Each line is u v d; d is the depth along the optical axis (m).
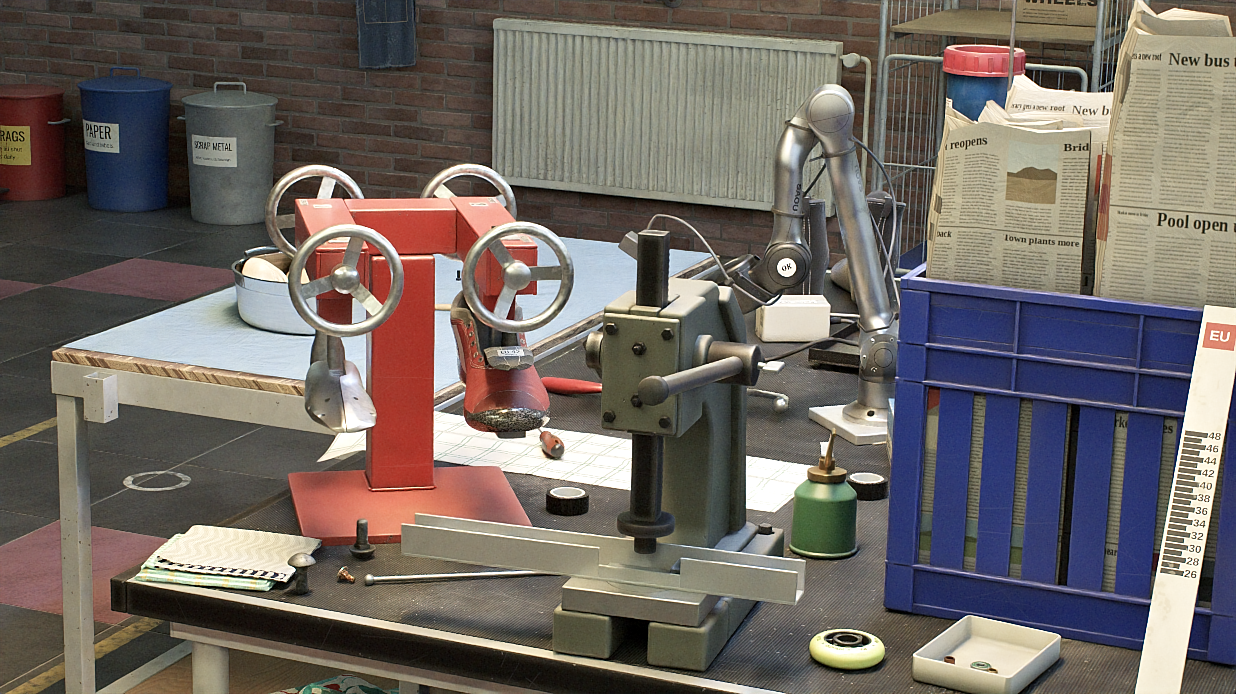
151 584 2.689
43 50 9.417
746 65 8.161
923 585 2.646
